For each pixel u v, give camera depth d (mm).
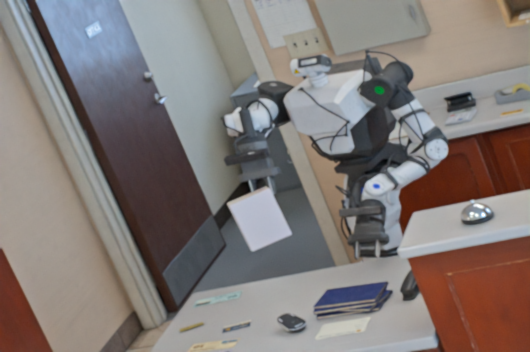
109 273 6476
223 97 8546
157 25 7885
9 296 5459
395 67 4448
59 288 6003
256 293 4496
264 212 4187
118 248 6457
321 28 5847
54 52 6316
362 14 5695
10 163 5917
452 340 3760
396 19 5672
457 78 5803
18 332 5449
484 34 5706
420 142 4475
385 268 4375
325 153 4619
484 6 5662
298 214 7730
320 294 4316
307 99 4520
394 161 4718
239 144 4176
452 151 5477
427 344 3758
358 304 4054
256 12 5878
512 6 5619
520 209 3664
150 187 6813
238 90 8243
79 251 6266
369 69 4600
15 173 5933
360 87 4475
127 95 6868
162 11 8015
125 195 6526
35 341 5542
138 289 6529
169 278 6715
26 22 6198
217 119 8344
